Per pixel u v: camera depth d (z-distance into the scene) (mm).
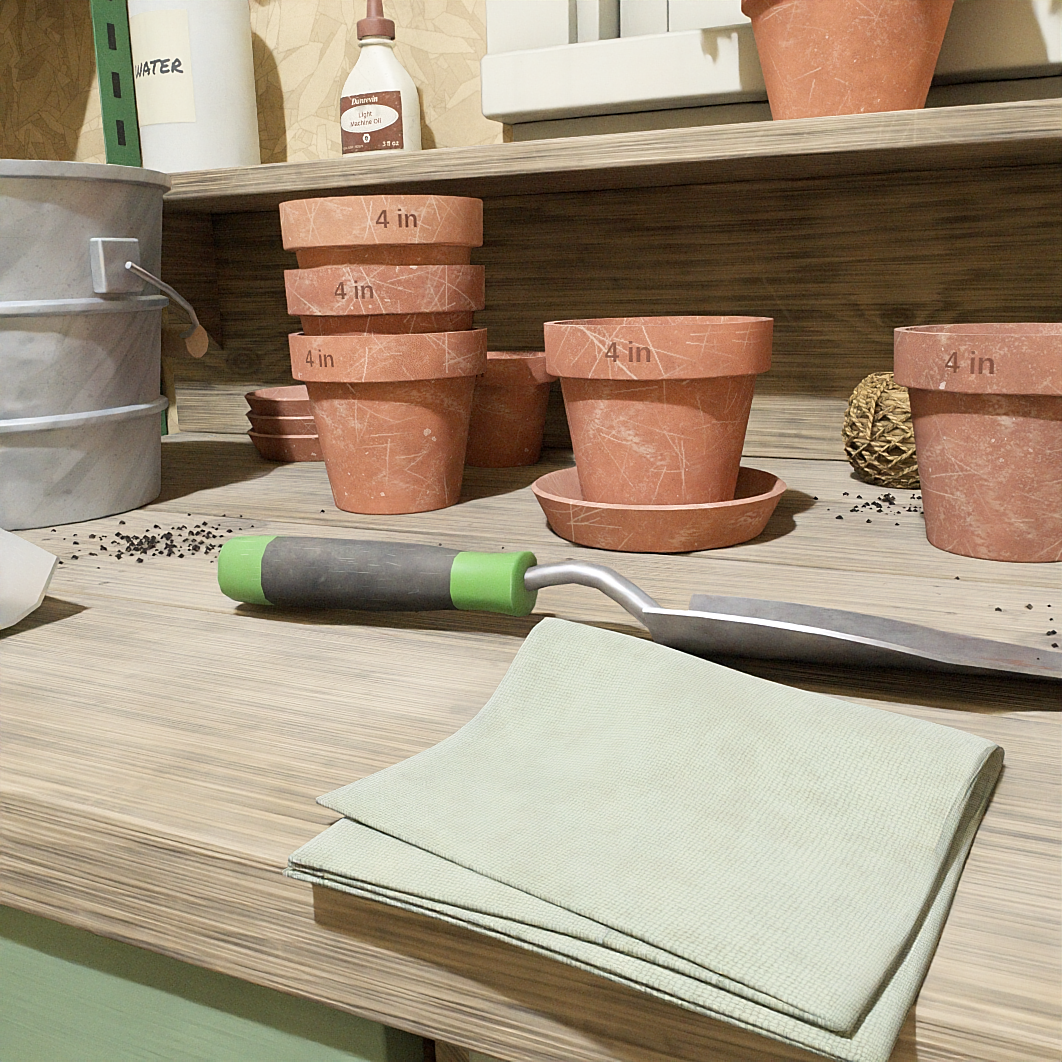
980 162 620
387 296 545
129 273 577
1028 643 363
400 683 341
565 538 520
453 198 551
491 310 806
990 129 528
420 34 807
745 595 427
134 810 262
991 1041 180
